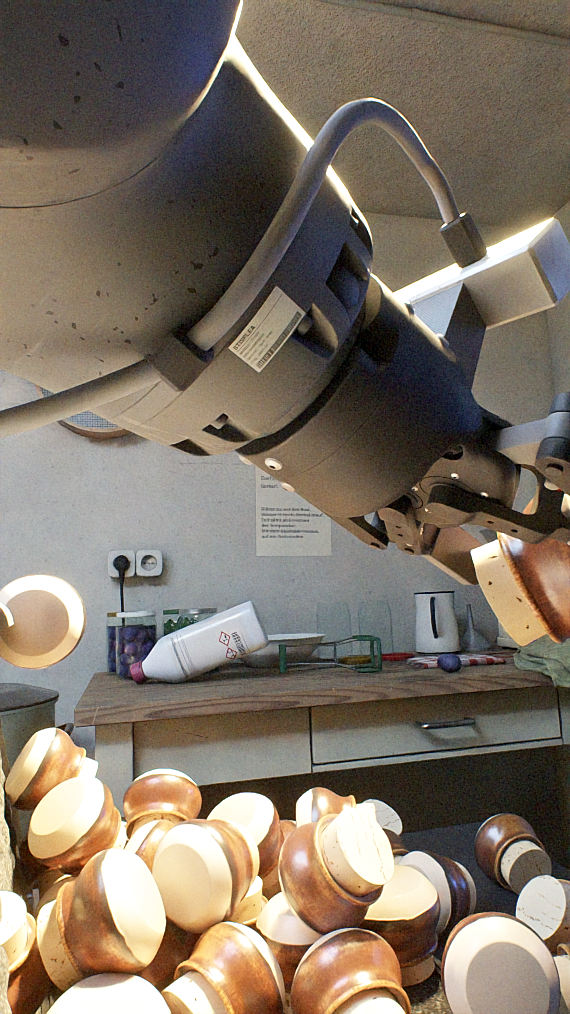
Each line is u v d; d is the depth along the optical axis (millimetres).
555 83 1514
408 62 1435
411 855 613
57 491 1648
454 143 1701
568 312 1984
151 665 1269
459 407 213
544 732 1251
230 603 1707
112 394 156
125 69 106
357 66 1439
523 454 213
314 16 1311
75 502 1654
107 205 134
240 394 174
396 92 1519
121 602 1586
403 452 207
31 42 96
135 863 425
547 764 1849
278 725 1136
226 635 1259
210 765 1099
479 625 1865
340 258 180
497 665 1335
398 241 1998
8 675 1556
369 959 392
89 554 1642
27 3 93
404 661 1502
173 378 155
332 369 195
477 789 1788
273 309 163
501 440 218
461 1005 391
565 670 1208
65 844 500
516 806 1807
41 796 556
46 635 487
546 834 1816
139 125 112
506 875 660
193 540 1710
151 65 109
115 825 537
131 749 1056
